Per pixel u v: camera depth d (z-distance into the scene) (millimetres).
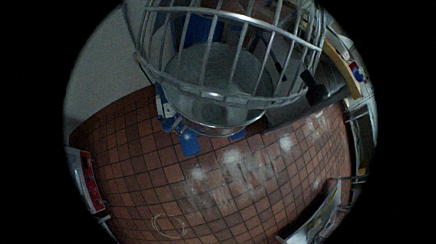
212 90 102
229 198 793
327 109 1377
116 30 234
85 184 291
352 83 158
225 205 768
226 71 530
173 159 825
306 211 799
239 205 782
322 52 675
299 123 1133
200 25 302
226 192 807
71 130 434
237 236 664
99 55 278
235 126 269
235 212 757
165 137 865
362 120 1047
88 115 579
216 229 676
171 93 383
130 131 818
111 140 746
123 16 179
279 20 83
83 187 246
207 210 734
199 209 728
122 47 367
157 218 625
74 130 487
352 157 1269
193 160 849
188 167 825
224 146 923
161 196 708
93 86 417
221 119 626
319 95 76
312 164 1002
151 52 539
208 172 840
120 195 605
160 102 405
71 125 402
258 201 810
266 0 53
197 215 705
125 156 743
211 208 744
